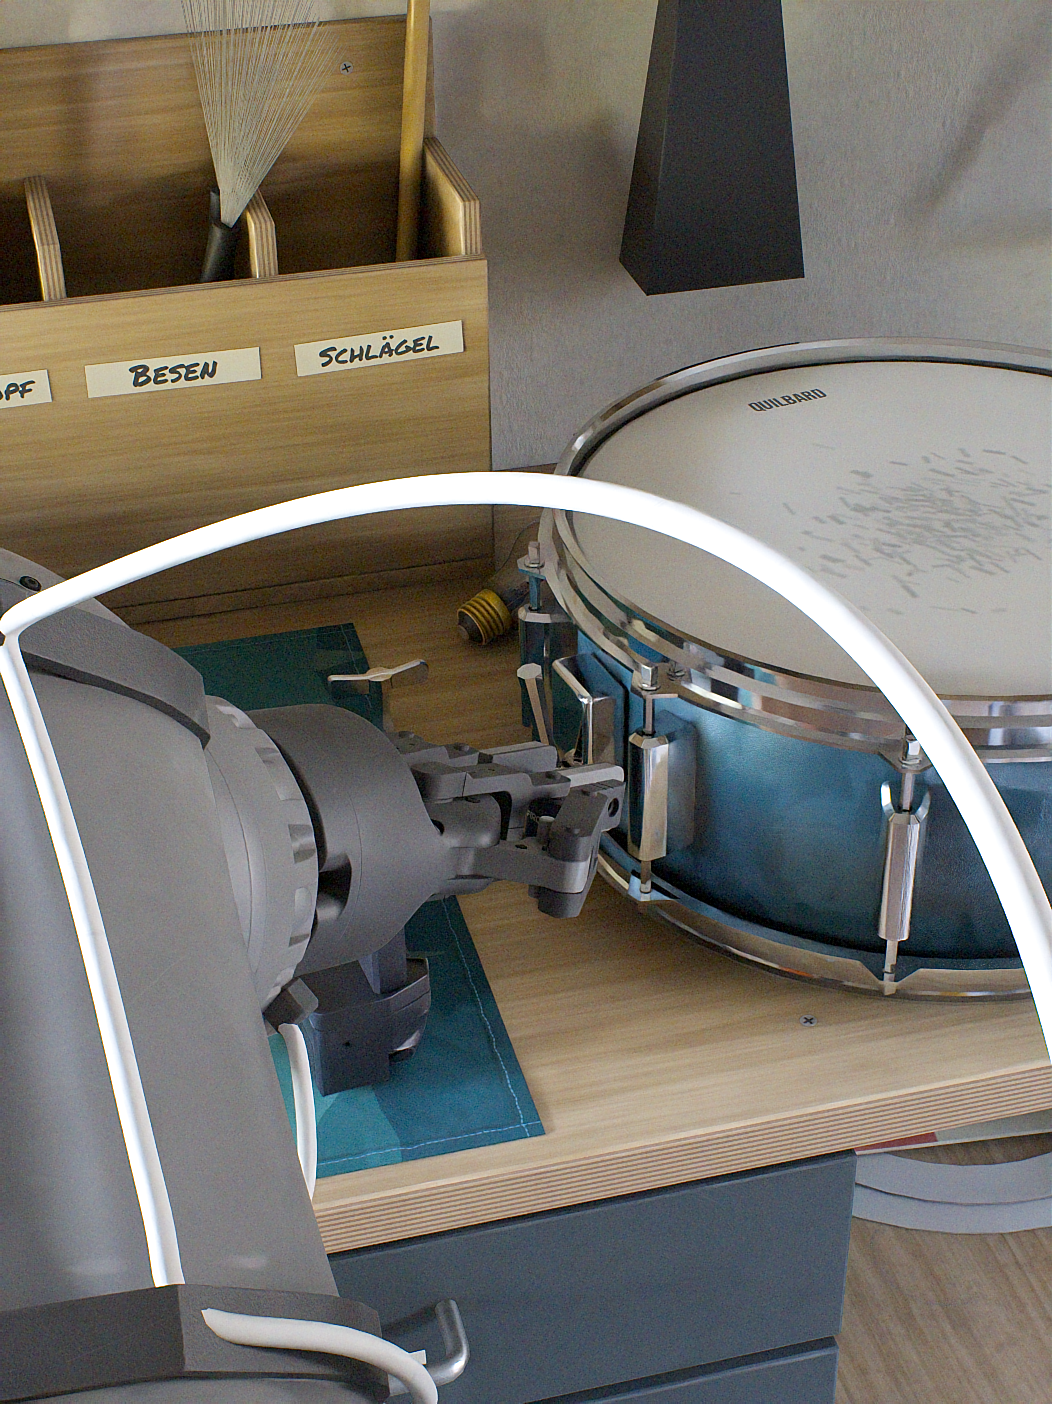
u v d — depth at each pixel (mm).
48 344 1180
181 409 1219
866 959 978
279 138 1280
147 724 446
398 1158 914
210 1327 352
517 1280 954
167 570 1269
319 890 587
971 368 1202
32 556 1243
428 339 1234
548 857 625
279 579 1291
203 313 1193
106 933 397
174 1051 392
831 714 921
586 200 1364
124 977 394
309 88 1151
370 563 1301
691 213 1293
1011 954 988
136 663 449
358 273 1204
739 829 990
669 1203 953
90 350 1188
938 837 953
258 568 1284
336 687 1144
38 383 1189
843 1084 949
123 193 1274
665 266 1304
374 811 593
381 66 1273
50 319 1173
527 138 1333
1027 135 1417
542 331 1404
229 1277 374
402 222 1300
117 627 448
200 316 1193
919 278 1453
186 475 1241
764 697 932
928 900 972
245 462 1246
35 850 400
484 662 1243
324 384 1233
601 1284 969
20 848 399
